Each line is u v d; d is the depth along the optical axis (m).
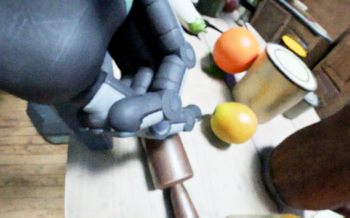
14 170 0.671
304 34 1.294
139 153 0.206
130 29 0.084
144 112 0.059
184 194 0.158
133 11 0.082
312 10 1.356
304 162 0.153
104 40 0.051
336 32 1.154
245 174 0.225
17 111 0.858
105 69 0.156
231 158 0.235
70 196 0.154
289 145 0.187
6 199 0.584
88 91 0.061
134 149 0.207
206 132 0.251
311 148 0.151
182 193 0.158
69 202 0.150
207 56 0.375
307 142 0.160
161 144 0.169
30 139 0.799
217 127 0.216
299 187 0.153
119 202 0.166
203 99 0.290
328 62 1.171
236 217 0.165
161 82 0.074
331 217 0.195
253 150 0.254
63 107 0.101
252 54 0.264
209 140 0.244
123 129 0.055
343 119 0.125
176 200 0.155
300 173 0.154
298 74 0.210
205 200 0.191
